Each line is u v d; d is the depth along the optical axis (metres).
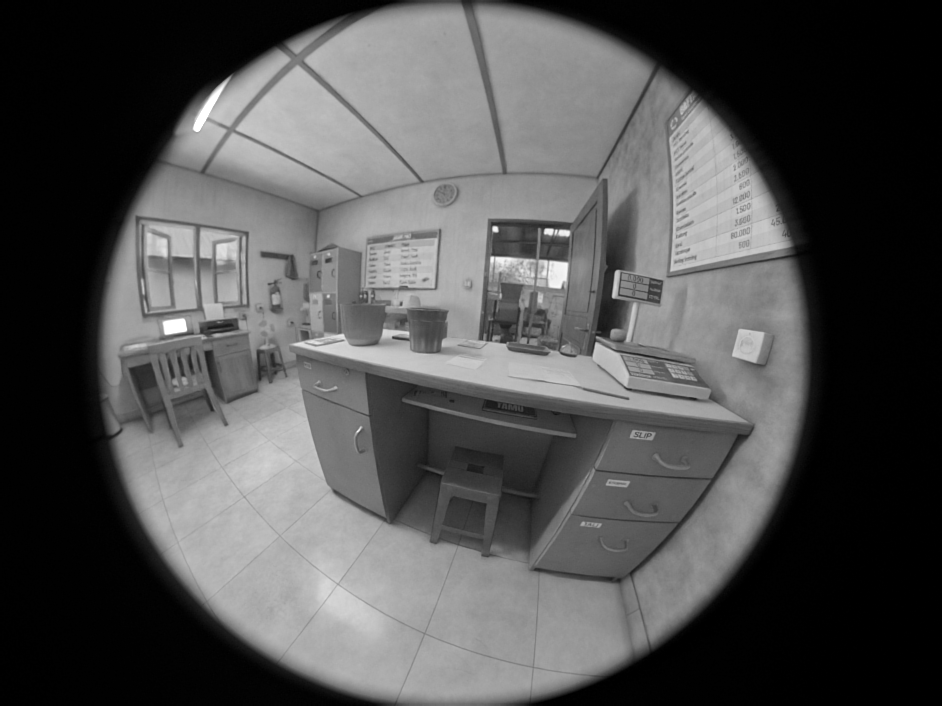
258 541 0.566
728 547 0.206
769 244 0.210
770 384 0.228
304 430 1.441
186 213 1.044
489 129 1.148
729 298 0.365
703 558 0.254
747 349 0.284
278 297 2.262
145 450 0.670
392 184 2.068
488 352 0.813
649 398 0.430
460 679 0.268
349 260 2.341
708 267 0.433
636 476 0.405
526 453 1.022
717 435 0.307
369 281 2.554
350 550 0.670
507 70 0.630
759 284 0.260
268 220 1.931
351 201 2.386
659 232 0.713
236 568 0.421
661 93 0.409
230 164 1.089
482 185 1.853
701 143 0.328
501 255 7.663
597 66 0.474
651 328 0.817
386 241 2.345
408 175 1.884
